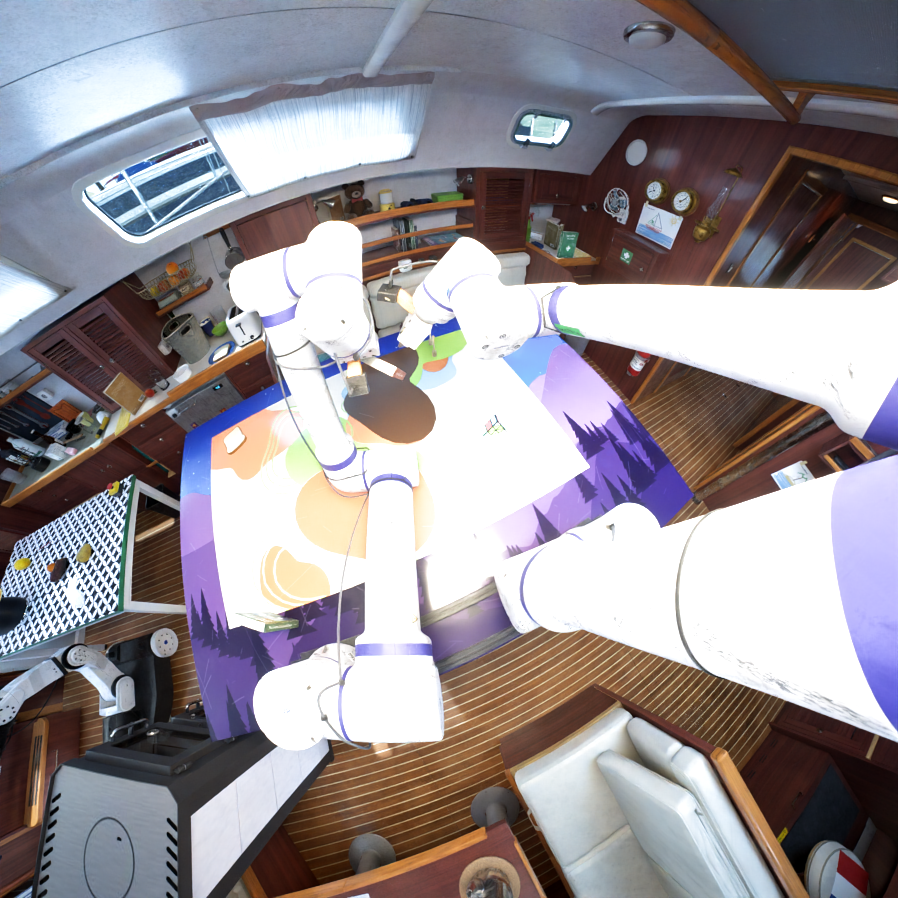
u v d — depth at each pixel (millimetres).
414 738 327
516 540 794
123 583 802
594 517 812
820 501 62
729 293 149
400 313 1843
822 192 669
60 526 904
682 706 977
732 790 318
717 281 1073
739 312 140
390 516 649
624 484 860
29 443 966
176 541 1597
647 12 212
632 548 205
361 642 445
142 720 511
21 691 436
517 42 376
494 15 280
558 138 1003
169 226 723
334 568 761
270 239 1096
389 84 546
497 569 515
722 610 89
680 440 1917
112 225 565
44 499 1025
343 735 323
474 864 376
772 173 542
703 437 1923
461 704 1151
